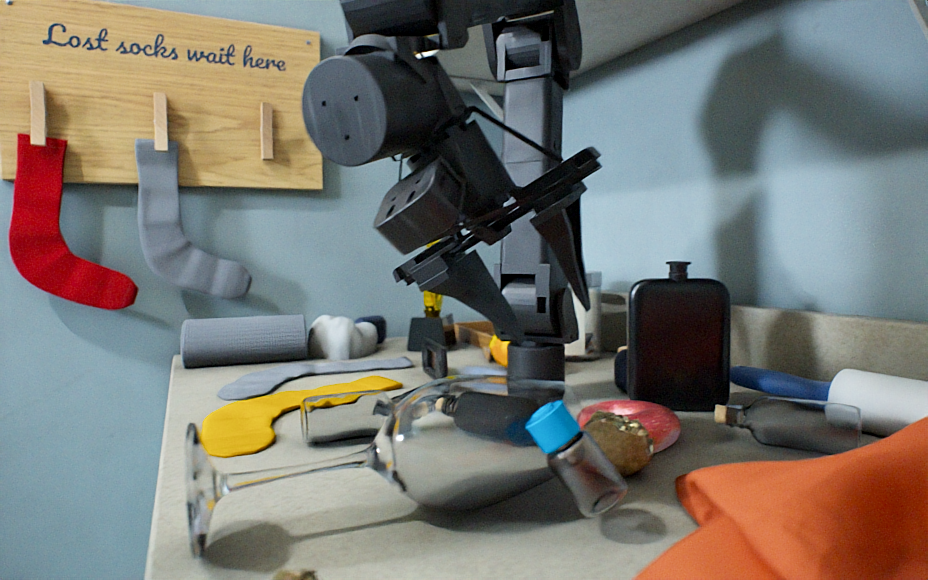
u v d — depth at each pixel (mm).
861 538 215
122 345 883
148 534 907
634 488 395
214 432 511
